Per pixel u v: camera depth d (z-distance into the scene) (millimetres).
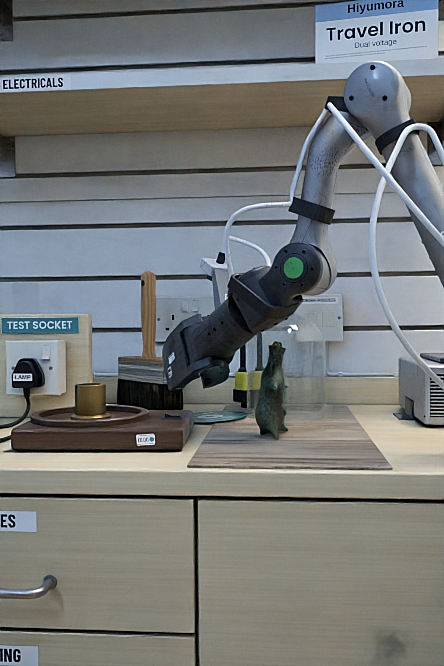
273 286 838
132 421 829
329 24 1068
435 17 1031
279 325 1245
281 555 695
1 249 1289
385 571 685
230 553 699
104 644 714
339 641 691
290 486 690
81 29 1265
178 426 800
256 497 709
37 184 1280
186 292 1259
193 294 1258
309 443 827
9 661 723
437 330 1221
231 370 1255
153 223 1274
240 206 1246
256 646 699
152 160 1259
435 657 683
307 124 1216
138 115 1154
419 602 683
